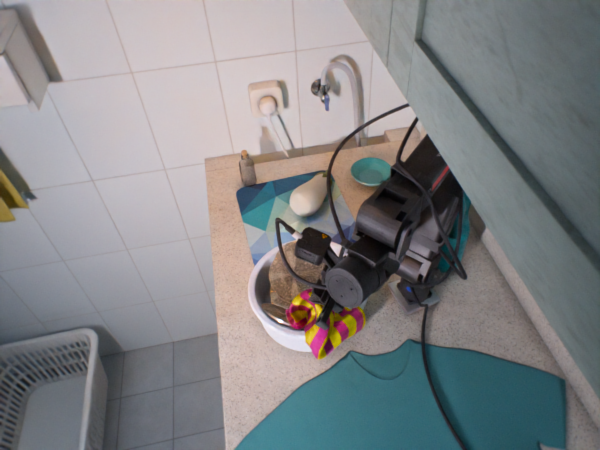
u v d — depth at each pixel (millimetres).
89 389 1580
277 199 1214
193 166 1361
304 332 853
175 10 1050
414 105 508
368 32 625
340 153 1335
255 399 857
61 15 1013
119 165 1309
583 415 816
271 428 817
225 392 868
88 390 1578
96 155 1272
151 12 1044
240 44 1134
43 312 1684
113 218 1440
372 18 598
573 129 284
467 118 395
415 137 1372
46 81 1076
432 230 840
